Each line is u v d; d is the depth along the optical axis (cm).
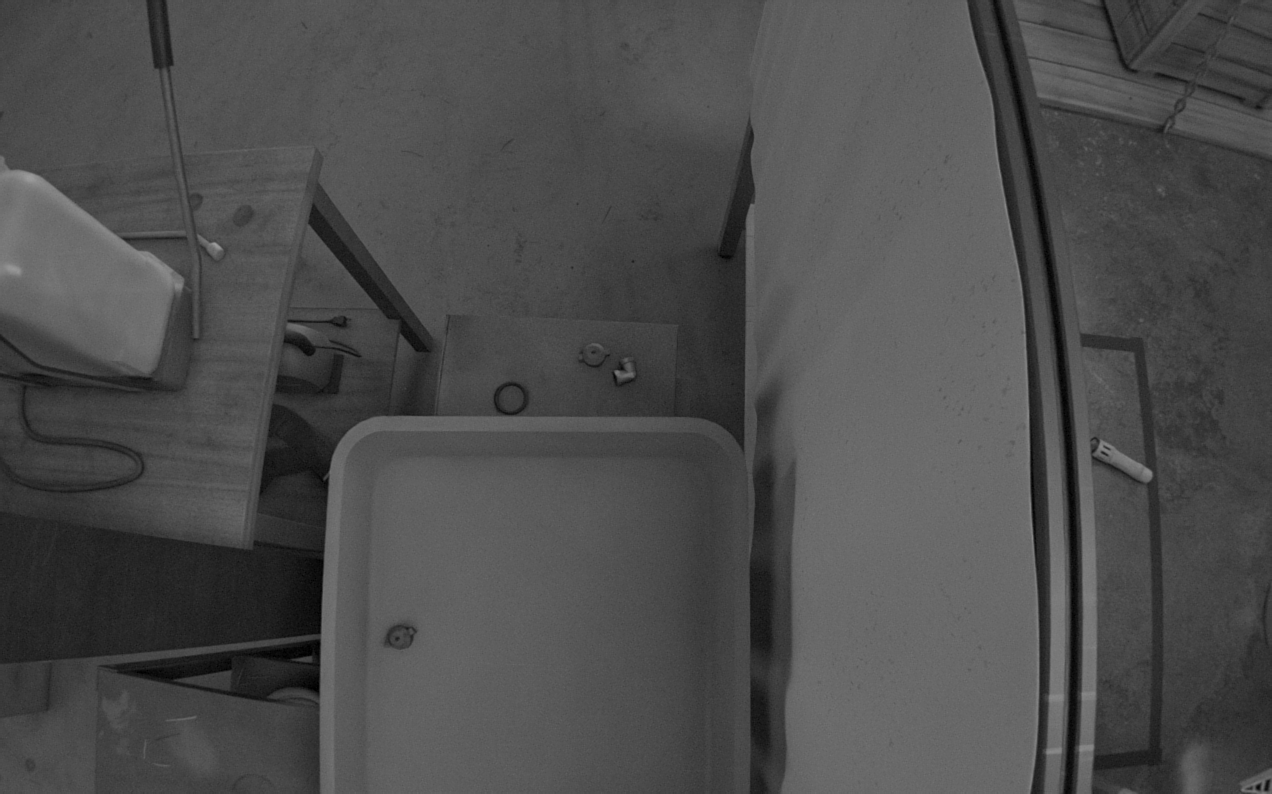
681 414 93.2
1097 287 122.1
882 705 49.4
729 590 80.1
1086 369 118.5
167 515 97.1
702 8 224.7
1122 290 122.1
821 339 76.4
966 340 40.2
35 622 45.2
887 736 46.9
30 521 45.1
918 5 45.7
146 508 97.3
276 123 214.8
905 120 49.7
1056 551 30.9
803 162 85.3
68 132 216.7
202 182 109.5
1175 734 103.8
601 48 220.4
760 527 105.8
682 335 198.3
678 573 85.4
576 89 216.5
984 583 35.6
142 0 230.7
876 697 50.9
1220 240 125.3
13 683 158.7
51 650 46.8
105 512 97.1
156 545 62.1
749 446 167.6
